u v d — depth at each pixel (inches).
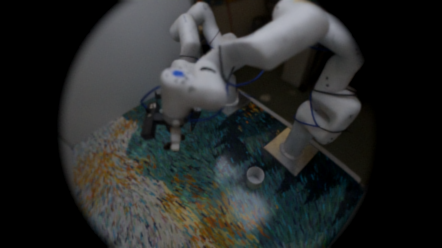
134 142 34.95
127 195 27.01
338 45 10.61
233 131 33.61
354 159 54.71
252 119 35.13
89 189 28.28
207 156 30.47
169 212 24.55
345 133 62.75
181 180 27.95
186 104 12.76
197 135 34.08
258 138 31.73
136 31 31.04
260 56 10.66
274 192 24.72
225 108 37.78
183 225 23.07
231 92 34.96
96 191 27.92
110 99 36.97
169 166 30.04
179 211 24.52
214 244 20.96
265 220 22.24
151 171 29.76
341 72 13.12
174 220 23.67
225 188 26.16
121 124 39.42
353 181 23.46
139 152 32.99
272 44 9.96
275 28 9.71
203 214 23.88
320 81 15.84
